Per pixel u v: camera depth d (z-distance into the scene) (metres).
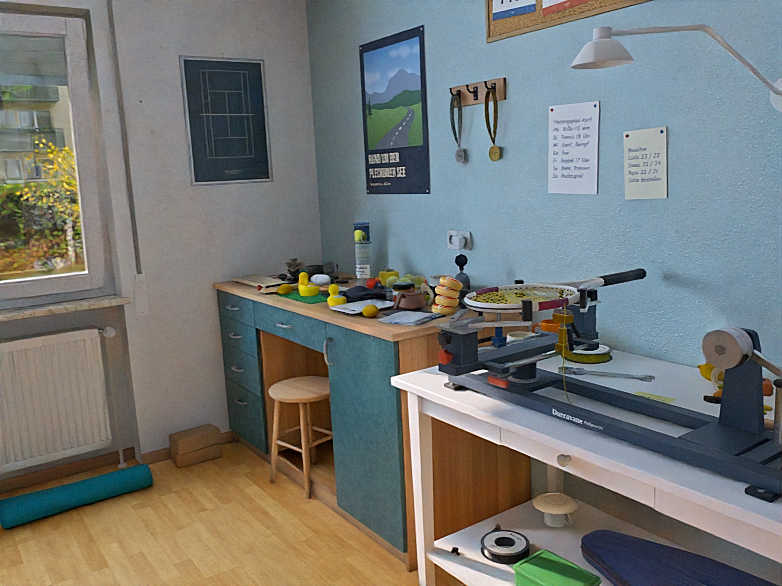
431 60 2.877
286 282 3.256
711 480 1.339
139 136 3.250
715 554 2.104
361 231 3.295
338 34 3.430
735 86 1.862
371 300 2.738
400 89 3.067
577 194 2.348
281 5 3.573
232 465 3.385
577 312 1.959
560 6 2.286
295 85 3.668
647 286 2.172
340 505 2.722
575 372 2.041
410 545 2.393
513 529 2.275
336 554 2.548
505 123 2.579
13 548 2.706
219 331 3.585
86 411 3.271
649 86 2.072
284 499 3.002
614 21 2.140
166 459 3.490
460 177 2.828
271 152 3.635
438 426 2.404
